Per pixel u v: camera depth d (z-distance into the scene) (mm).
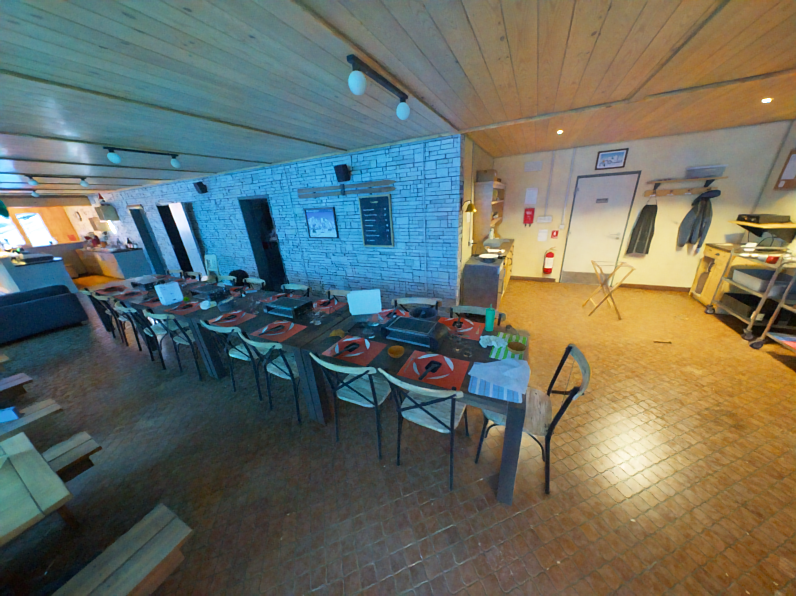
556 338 3304
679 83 1950
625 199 4422
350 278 4424
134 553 1090
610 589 1216
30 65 1255
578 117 2678
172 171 4390
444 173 3136
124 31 1057
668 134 3895
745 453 1786
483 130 2959
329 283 4693
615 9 1098
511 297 4704
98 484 1837
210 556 1415
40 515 989
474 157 3657
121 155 3157
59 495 1043
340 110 2063
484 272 3643
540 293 4809
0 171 3742
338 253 4339
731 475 1657
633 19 1171
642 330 3372
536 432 1506
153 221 6786
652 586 1219
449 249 3447
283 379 2827
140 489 1783
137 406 2561
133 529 1169
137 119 2015
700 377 2500
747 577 1232
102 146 2635
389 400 2439
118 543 1123
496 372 1555
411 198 3444
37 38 1074
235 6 958
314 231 4376
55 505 1019
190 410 2467
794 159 3321
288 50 1240
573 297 4541
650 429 1996
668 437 1926
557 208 4898
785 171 3419
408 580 1280
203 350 2799
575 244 4970
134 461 1989
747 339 3023
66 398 2741
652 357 2831
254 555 1407
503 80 1702
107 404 2615
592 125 3048
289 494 1692
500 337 1890
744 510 1479
